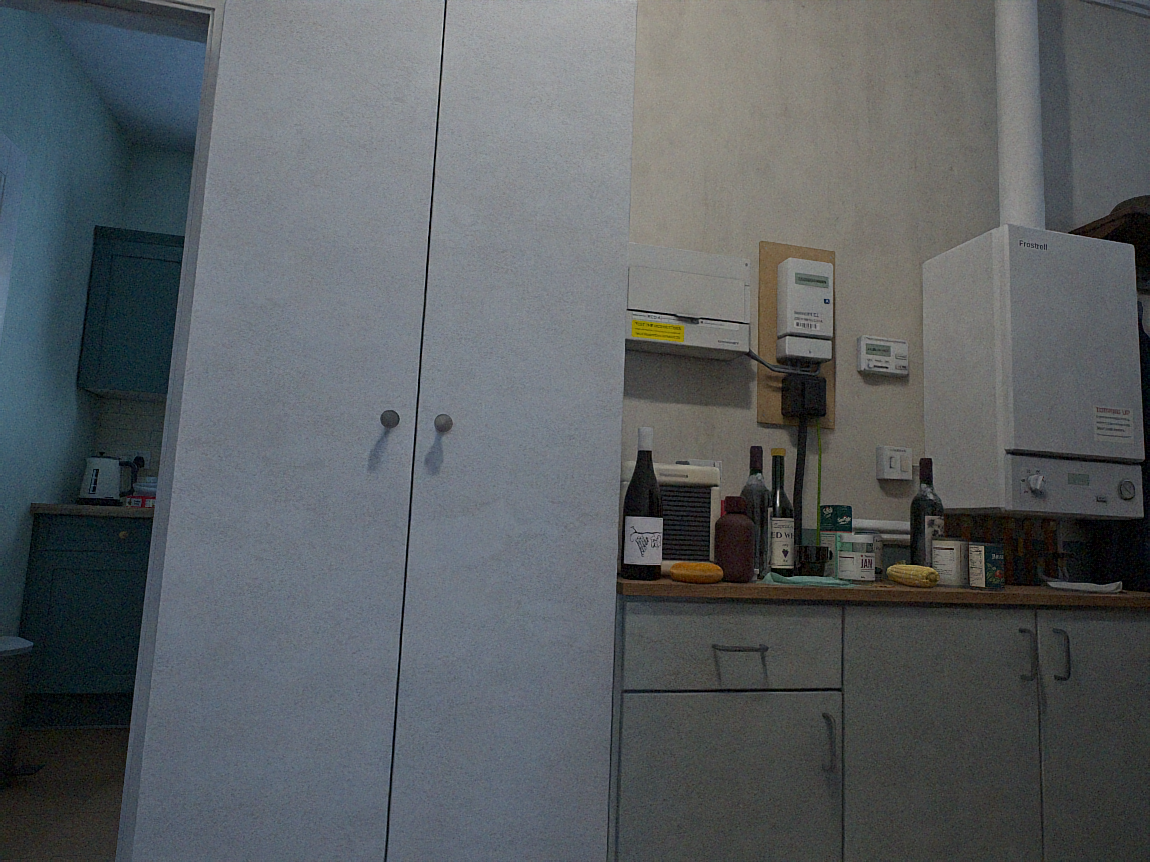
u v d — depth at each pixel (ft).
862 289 6.649
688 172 6.348
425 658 3.831
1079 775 5.159
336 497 3.809
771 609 4.732
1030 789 5.051
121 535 10.062
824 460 6.371
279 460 3.761
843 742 4.773
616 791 4.426
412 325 3.998
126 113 11.529
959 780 4.926
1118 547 6.875
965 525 6.317
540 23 4.371
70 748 9.147
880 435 6.533
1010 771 5.028
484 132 4.214
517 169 4.239
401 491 3.891
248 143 3.891
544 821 3.888
